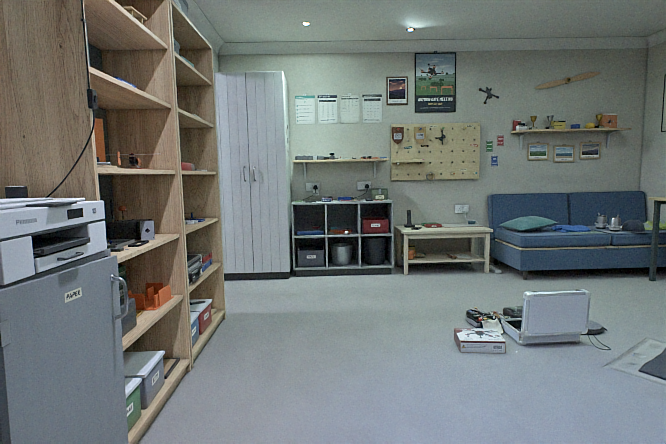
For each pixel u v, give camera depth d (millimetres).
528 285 3777
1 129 1315
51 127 1318
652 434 1623
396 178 4587
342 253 4322
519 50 4502
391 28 4025
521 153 4627
